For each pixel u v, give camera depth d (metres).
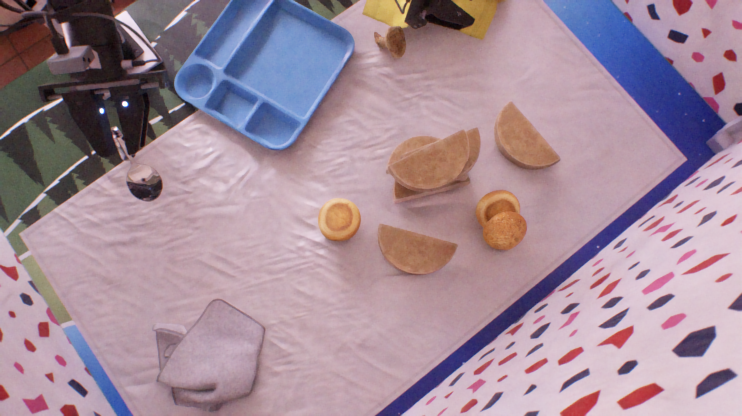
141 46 0.982
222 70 0.961
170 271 0.906
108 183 0.937
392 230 0.895
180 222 0.923
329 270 0.909
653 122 0.971
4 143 0.951
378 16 1.008
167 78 0.648
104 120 0.654
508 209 0.895
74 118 0.639
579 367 0.504
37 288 0.897
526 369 0.615
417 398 0.867
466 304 0.899
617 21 1.014
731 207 0.613
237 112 0.964
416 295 0.901
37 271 0.904
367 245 0.918
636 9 0.983
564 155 0.956
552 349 0.614
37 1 0.808
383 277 0.907
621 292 0.623
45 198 0.931
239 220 0.925
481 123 0.967
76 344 0.879
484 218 0.894
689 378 0.348
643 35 1.008
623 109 0.976
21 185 0.935
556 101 0.977
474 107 0.973
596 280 0.757
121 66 0.628
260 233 0.921
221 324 0.887
